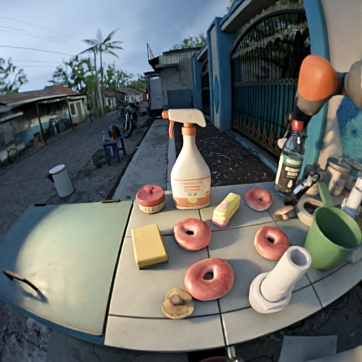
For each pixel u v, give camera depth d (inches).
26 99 236.47
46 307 8.10
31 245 13.87
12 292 8.02
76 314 8.32
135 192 65.75
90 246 14.61
